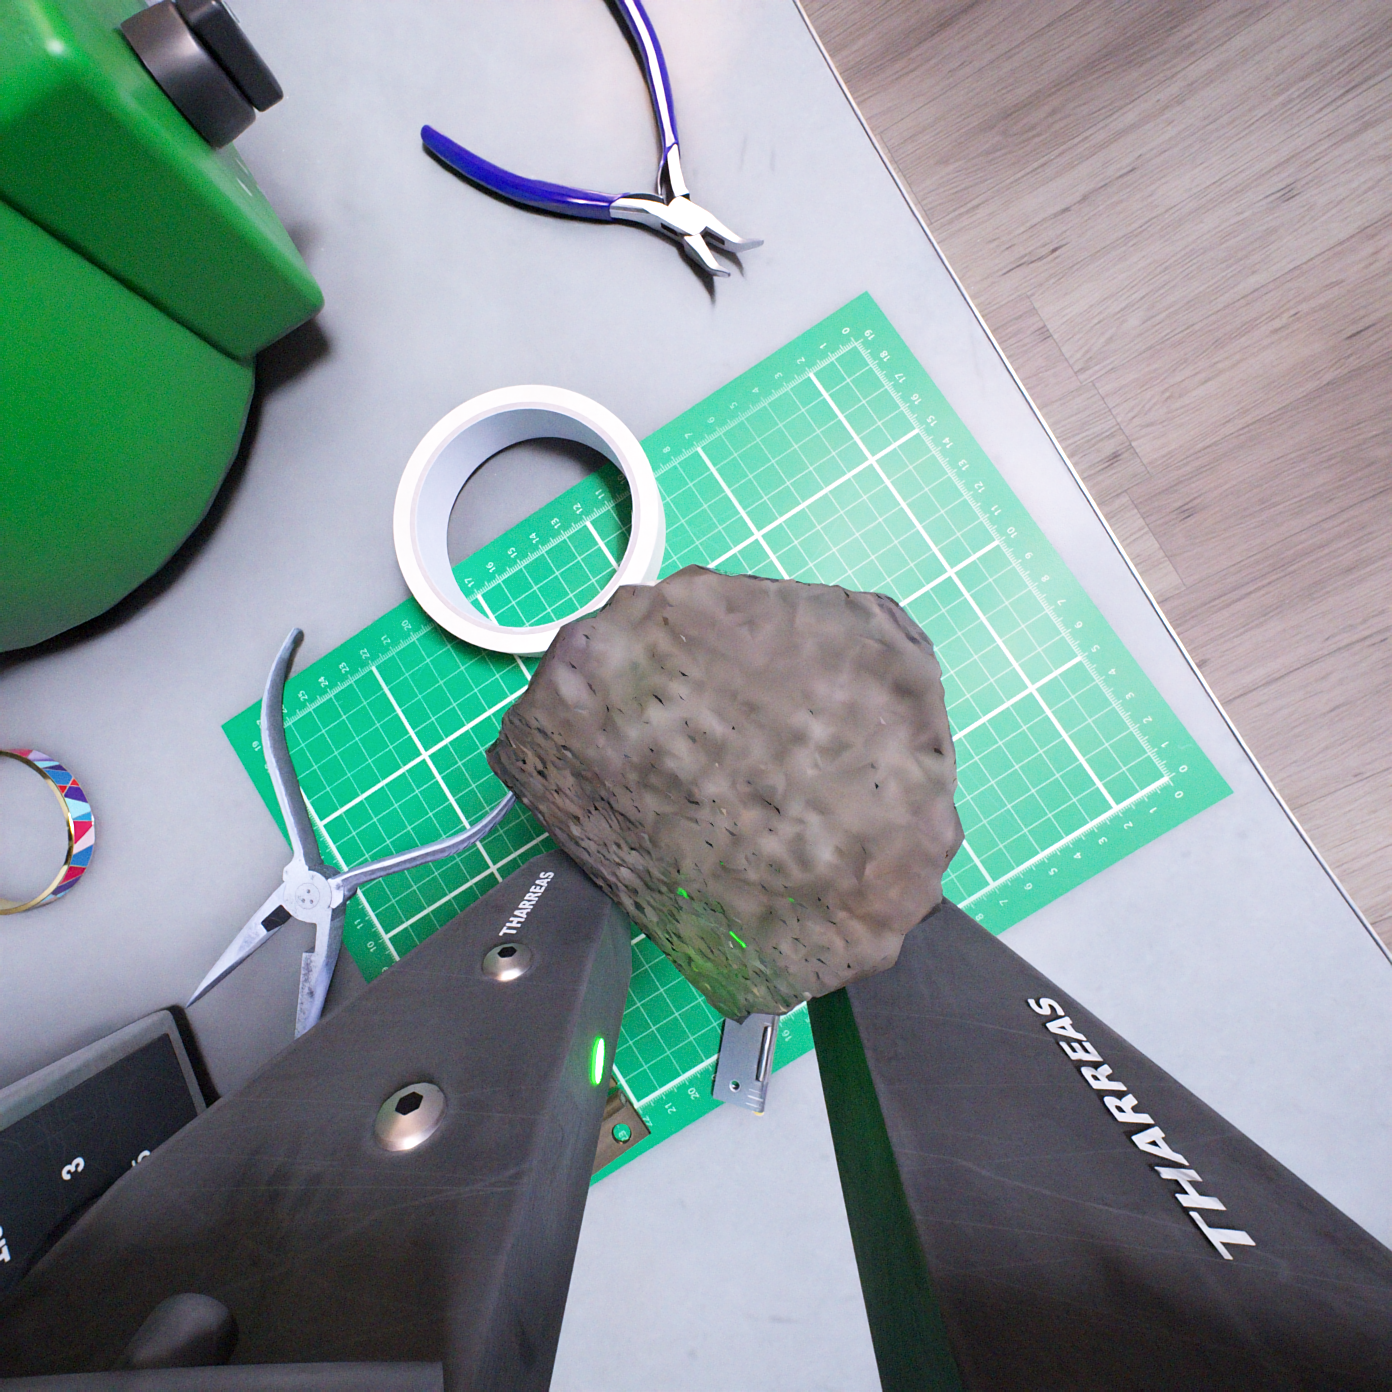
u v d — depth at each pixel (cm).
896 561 22.5
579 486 23.7
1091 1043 6.4
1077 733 21.7
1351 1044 20.9
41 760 24.8
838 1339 21.8
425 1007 6.9
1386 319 103.0
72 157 15.8
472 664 23.7
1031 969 7.4
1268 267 104.9
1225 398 104.3
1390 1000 20.9
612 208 23.8
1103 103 108.4
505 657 23.6
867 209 23.6
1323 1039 21.0
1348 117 105.1
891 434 22.8
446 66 25.3
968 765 22.0
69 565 20.9
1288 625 101.8
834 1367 21.7
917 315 23.3
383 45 25.6
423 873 23.4
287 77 25.8
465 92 25.2
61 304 17.4
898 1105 5.7
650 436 23.5
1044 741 21.8
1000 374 22.9
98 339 18.3
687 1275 22.3
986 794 21.9
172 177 17.0
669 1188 22.5
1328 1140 20.9
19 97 14.7
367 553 24.6
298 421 25.1
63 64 14.6
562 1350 22.5
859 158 23.7
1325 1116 20.9
